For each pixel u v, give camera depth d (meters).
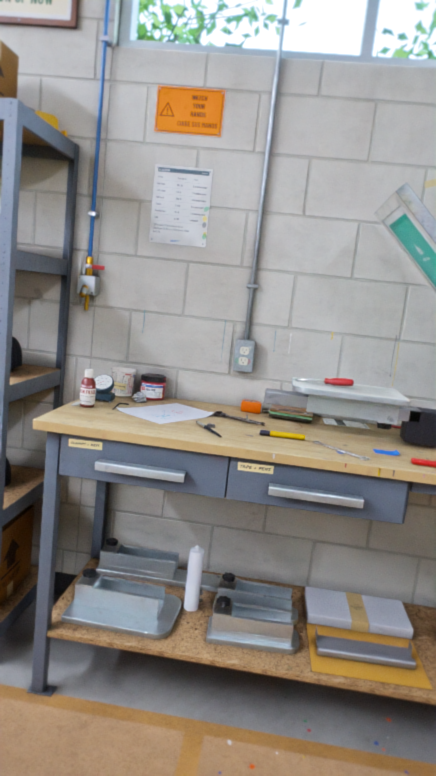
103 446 1.680
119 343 2.243
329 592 2.174
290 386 2.189
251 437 1.744
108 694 1.878
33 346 2.286
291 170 2.073
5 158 1.687
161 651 1.775
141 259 2.185
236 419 1.947
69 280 2.214
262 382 2.199
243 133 2.074
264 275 2.139
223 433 1.756
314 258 2.109
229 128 2.077
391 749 1.777
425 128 2.001
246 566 2.317
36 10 2.088
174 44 2.107
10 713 1.752
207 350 2.206
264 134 2.066
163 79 2.079
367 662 1.822
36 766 1.574
